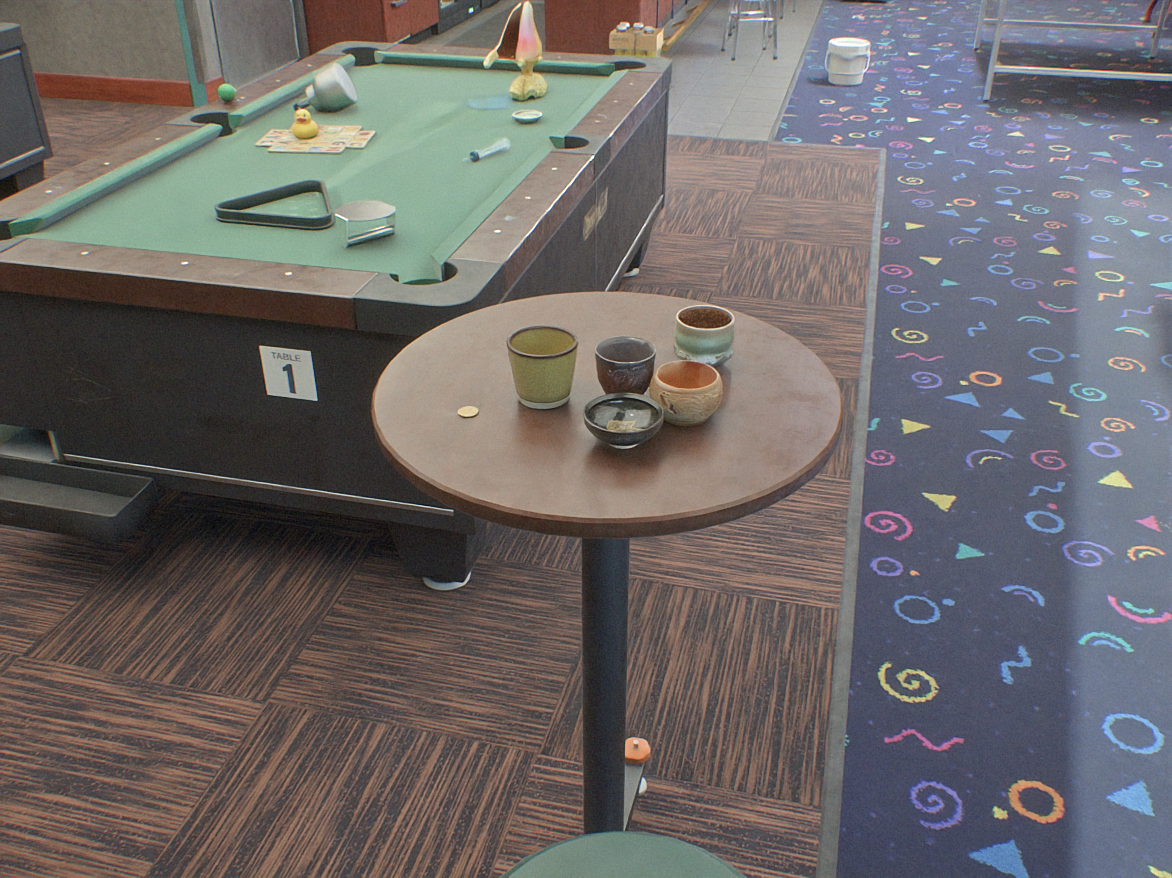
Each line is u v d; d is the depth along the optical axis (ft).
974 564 9.282
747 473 4.131
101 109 21.949
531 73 12.558
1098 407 11.580
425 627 8.603
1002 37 27.858
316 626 8.615
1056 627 8.596
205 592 8.975
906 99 22.557
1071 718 7.767
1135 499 10.111
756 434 4.369
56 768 7.386
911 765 7.400
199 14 21.344
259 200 9.456
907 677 8.122
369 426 8.035
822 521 9.819
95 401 8.559
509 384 4.725
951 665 8.230
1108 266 14.896
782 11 29.903
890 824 6.985
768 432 4.381
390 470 8.192
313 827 6.970
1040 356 12.596
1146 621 8.655
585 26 23.827
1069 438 11.041
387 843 6.865
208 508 10.003
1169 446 10.907
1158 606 8.811
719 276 14.613
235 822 7.004
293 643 8.447
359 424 8.048
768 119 21.261
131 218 9.196
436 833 6.929
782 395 4.635
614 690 5.499
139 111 21.816
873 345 12.843
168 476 8.767
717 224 16.302
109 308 8.074
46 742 7.585
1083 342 12.905
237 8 22.732
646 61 13.537
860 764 7.408
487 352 4.981
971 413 11.474
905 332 13.141
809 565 9.273
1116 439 11.023
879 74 24.438
